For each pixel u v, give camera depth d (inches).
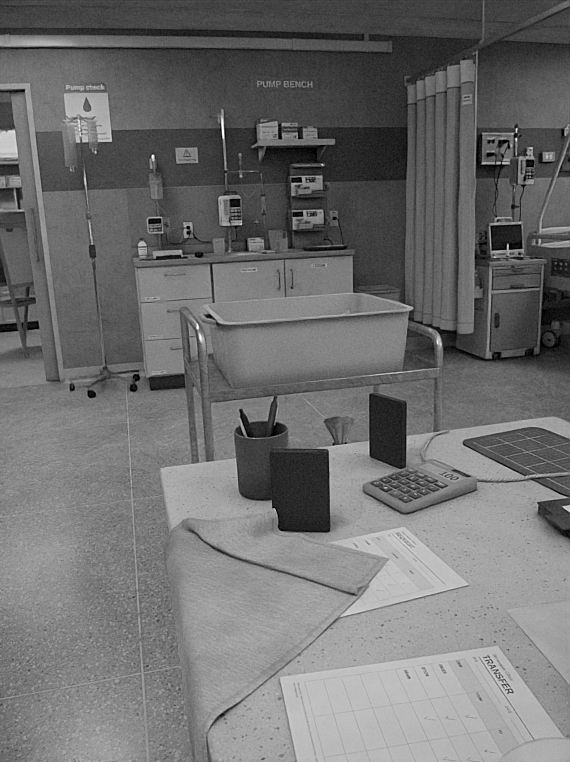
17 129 171.63
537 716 19.85
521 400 151.33
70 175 175.76
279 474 32.11
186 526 33.44
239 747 19.31
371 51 186.92
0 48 164.16
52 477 116.59
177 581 28.99
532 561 28.95
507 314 188.98
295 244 192.12
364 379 60.98
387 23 185.89
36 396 173.33
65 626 72.59
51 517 100.43
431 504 34.87
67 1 158.85
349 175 195.29
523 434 45.06
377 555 29.93
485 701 20.62
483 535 31.52
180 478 40.22
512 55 199.24
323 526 32.47
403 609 25.90
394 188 199.80
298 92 185.78
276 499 32.48
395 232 203.25
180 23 173.01
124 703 60.37
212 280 170.03
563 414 139.76
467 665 22.36
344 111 190.38
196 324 57.80
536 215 214.34
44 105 170.01
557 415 139.27
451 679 21.71
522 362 188.53
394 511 34.54
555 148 210.39
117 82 173.19
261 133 178.82
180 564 29.96
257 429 38.57
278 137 184.68
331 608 26.01
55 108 170.86
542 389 159.70
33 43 164.48
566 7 122.24
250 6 170.40
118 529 95.69
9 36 162.69
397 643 23.83
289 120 187.03
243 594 27.36
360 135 193.26
